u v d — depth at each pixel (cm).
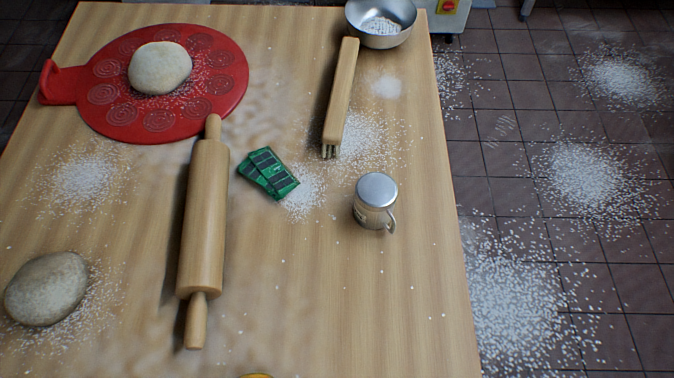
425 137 96.2
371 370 70.8
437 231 84.1
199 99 99.4
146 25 114.2
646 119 220.4
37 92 101.3
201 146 85.1
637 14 264.0
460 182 198.8
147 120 95.8
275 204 86.7
